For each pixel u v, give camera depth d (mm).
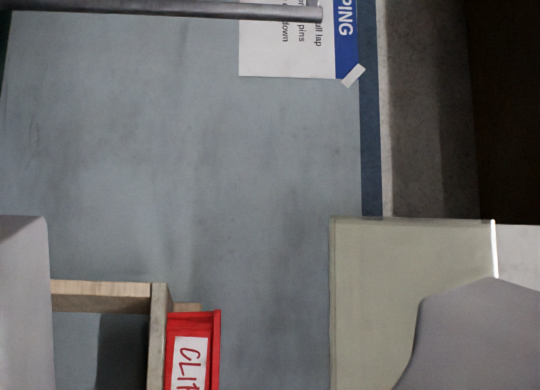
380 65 954
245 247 872
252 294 857
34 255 115
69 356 822
